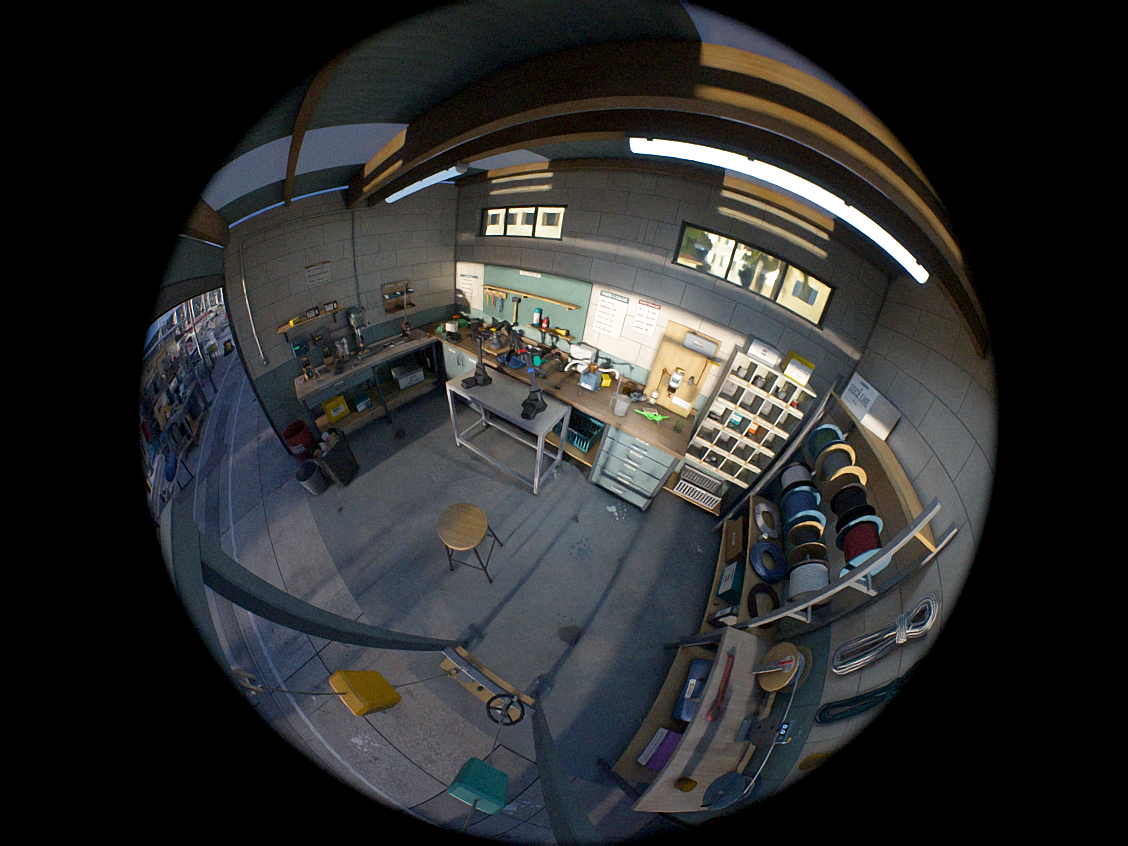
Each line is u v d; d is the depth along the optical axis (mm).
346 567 1278
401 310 2609
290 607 148
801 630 625
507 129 653
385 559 1467
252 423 1879
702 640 965
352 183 1090
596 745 649
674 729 610
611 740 680
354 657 764
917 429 411
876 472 682
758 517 1502
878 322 822
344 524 1551
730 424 1910
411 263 2382
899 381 600
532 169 1686
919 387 417
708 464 2045
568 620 1432
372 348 2347
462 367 2722
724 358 1824
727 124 321
